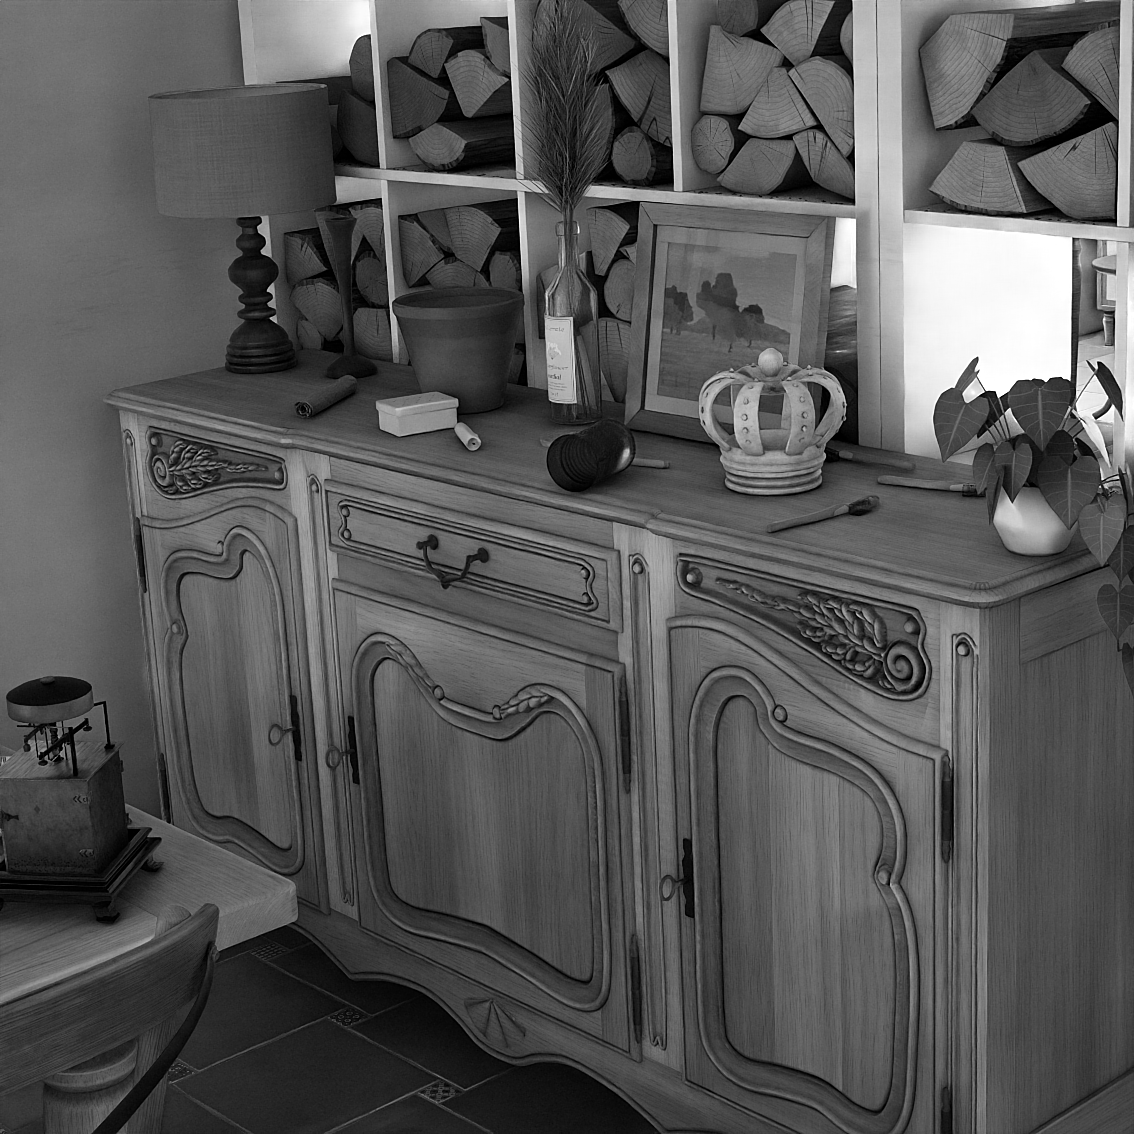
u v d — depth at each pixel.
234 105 3.703
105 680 4.197
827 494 2.938
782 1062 2.956
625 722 3.026
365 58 3.889
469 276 3.802
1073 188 2.874
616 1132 3.457
